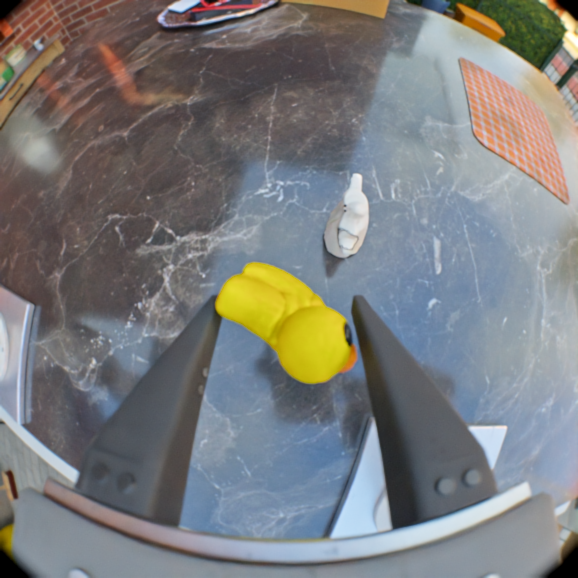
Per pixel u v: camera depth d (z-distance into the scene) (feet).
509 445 0.777
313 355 0.258
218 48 1.198
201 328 0.273
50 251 0.950
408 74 1.152
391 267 0.929
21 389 0.795
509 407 0.815
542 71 5.434
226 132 1.045
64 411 0.814
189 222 0.963
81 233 0.963
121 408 0.176
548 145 1.096
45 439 0.777
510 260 0.936
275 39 1.210
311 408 0.840
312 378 0.269
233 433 0.822
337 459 0.802
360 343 0.293
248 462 0.801
